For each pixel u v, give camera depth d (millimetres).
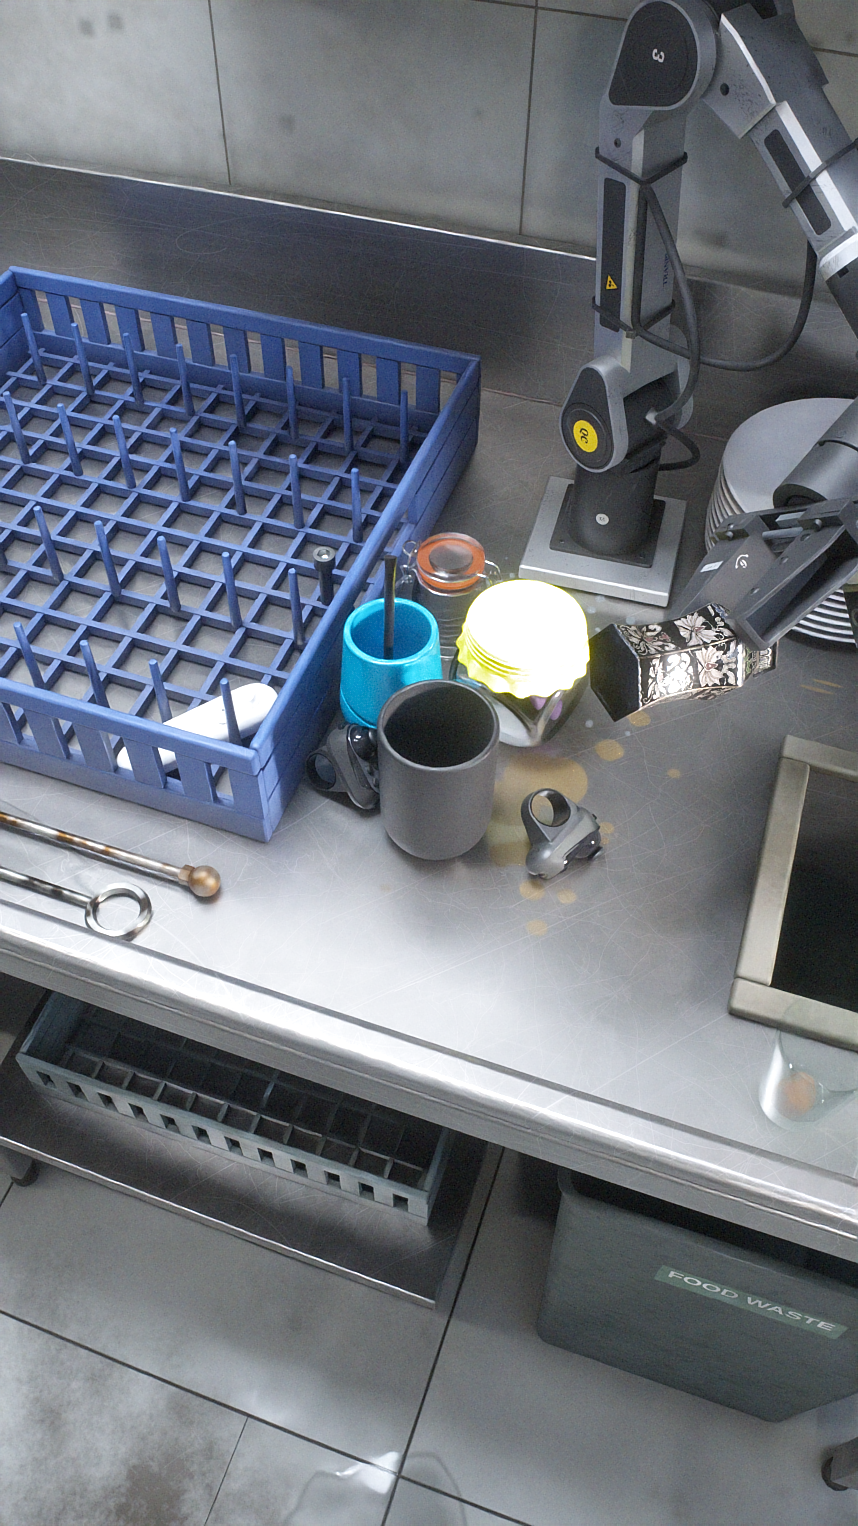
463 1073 701
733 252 1018
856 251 662
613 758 882
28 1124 1360
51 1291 1429
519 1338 1402
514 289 1085
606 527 971
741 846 832
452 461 1044
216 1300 1426
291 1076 1402
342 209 1088
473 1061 707
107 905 797
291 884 809
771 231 992
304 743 848
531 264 1060
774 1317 975
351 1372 1376
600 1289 1103
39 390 1174
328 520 1050
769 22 658
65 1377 1367
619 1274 1038
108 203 1159
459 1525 1277
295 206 1095
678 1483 1303
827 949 1213
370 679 807
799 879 1147
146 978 739
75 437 1125
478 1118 710
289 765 828
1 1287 1430
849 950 1202
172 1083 1382
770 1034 742
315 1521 1278
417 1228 1291
